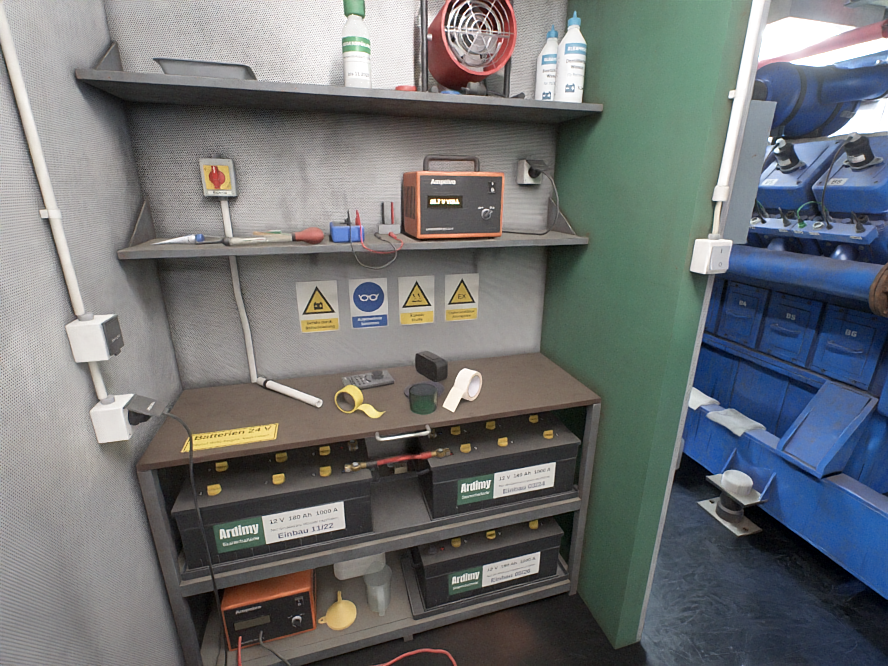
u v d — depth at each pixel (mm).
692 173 978
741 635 1467
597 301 1358
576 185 1416
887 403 1535
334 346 1509
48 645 691
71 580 762
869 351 1610
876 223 1356
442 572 1430
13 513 641
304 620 1372
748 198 1040
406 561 1662
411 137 1373
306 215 1355
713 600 1591
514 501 1424
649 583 1364
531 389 1411
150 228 1219
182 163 1223
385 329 1543
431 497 1342
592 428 1384
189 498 1150
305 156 1305
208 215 1280
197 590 1160
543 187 1549
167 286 1306
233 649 1331
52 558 718
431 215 1211
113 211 1035
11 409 654
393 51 1286
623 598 1352
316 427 1180
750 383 2134
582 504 1477
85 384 856
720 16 882
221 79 971
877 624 1508
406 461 1592
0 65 693
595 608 1512
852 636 1467
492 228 1273
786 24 2772
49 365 751
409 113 1301
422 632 1469
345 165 1343
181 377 1397
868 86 1988
